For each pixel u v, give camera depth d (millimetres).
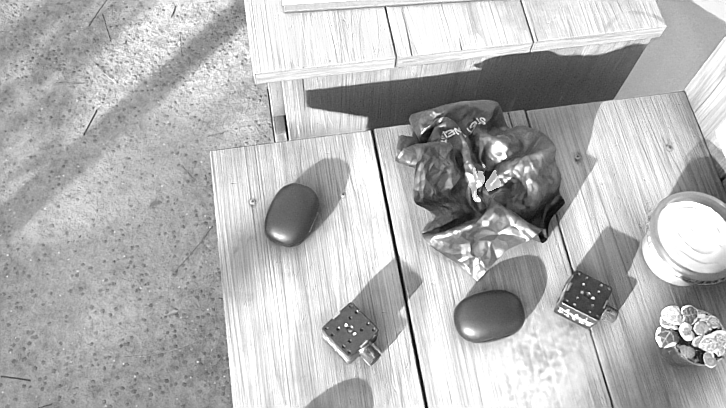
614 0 906
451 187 765
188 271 1660
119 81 1858
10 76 1850
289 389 695
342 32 868
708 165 816
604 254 766
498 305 707
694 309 685
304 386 697
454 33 875
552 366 715
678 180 806
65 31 1913
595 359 720
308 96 920
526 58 925
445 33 874
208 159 1779
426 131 782
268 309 726
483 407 696
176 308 1624
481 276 746
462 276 749
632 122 834
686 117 840
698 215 746
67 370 1558
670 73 1942
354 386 699
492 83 966
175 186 1745
